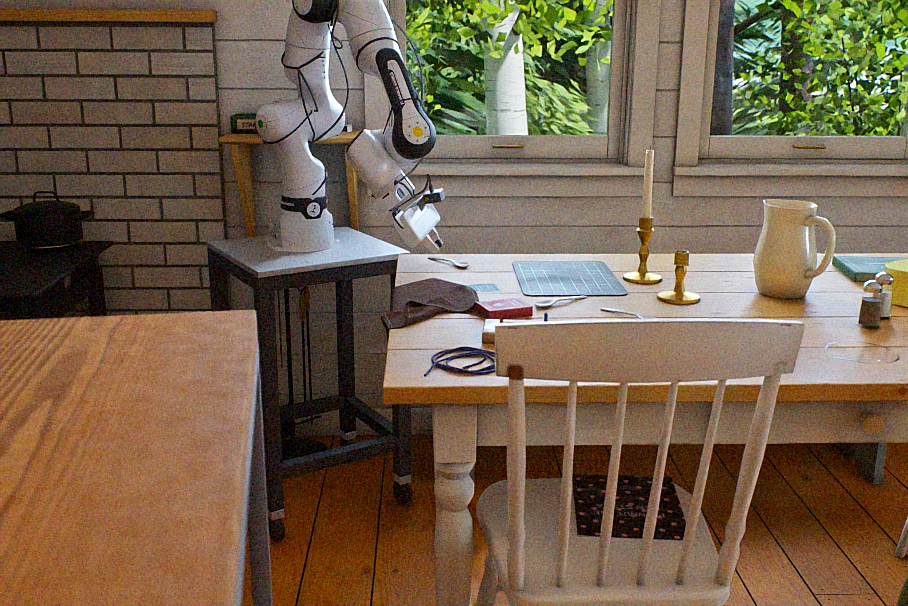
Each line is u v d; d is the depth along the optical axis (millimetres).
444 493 1580
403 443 2603
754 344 1278
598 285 2031
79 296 2572
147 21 2709
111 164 2835
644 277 2066
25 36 2727
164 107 2795
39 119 2793
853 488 2771
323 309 3007
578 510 1710
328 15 2186
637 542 1609
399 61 2126
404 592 2245
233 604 560
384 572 2327
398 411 2570
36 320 1016
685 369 1276
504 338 1273
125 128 2807
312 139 2411
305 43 2299
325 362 3056
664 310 1862
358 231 2916
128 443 717
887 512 2634
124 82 2772
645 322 1237
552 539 1617
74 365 882
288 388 3077
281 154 2394
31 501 628
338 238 2621
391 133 2123
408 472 2635
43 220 2590
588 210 2946
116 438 725
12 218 2630
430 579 2298
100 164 2834
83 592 527
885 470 2887
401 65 2125
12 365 881
